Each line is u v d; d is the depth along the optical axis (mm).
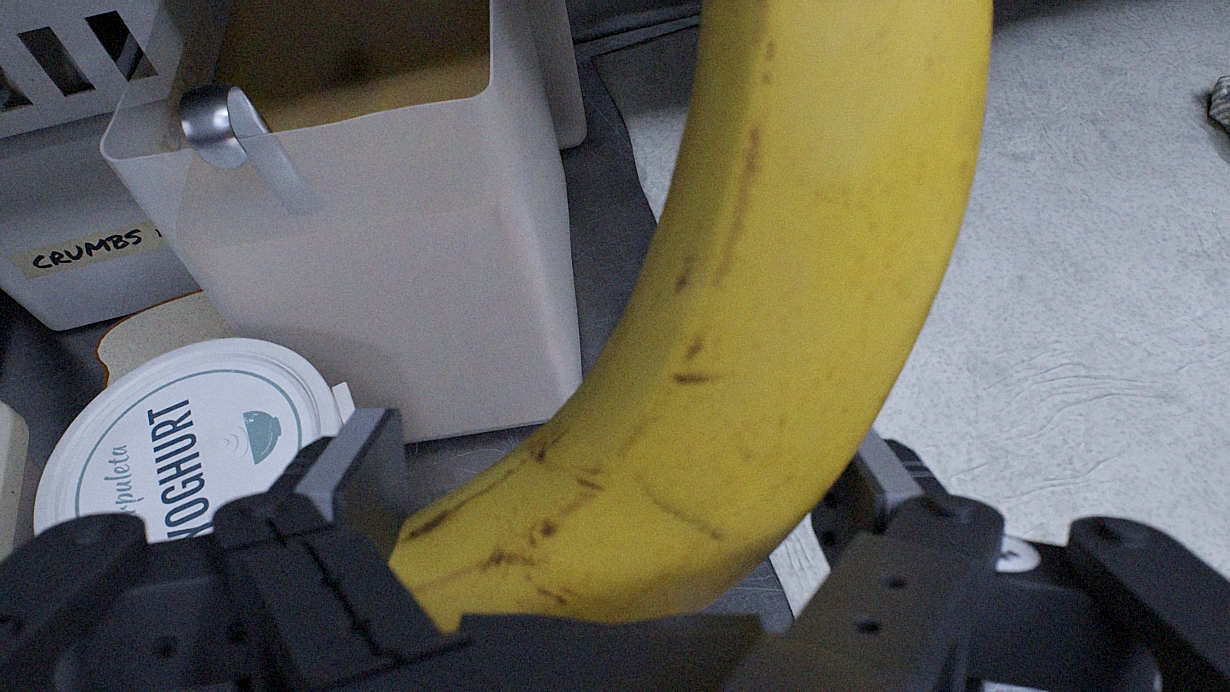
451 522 154
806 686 73
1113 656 112
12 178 529
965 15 106
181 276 630
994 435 516
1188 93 649
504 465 153
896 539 112
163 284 633
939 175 113
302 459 147
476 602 149
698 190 120
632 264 625
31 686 92
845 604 89
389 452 153
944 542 112
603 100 726
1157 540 113
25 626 93
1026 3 725
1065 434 511
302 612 87
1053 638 113
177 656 113
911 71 106
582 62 756
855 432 132
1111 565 107
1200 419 506
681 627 97
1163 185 603
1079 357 537
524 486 147
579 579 142
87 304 632
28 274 599
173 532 392
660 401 129
